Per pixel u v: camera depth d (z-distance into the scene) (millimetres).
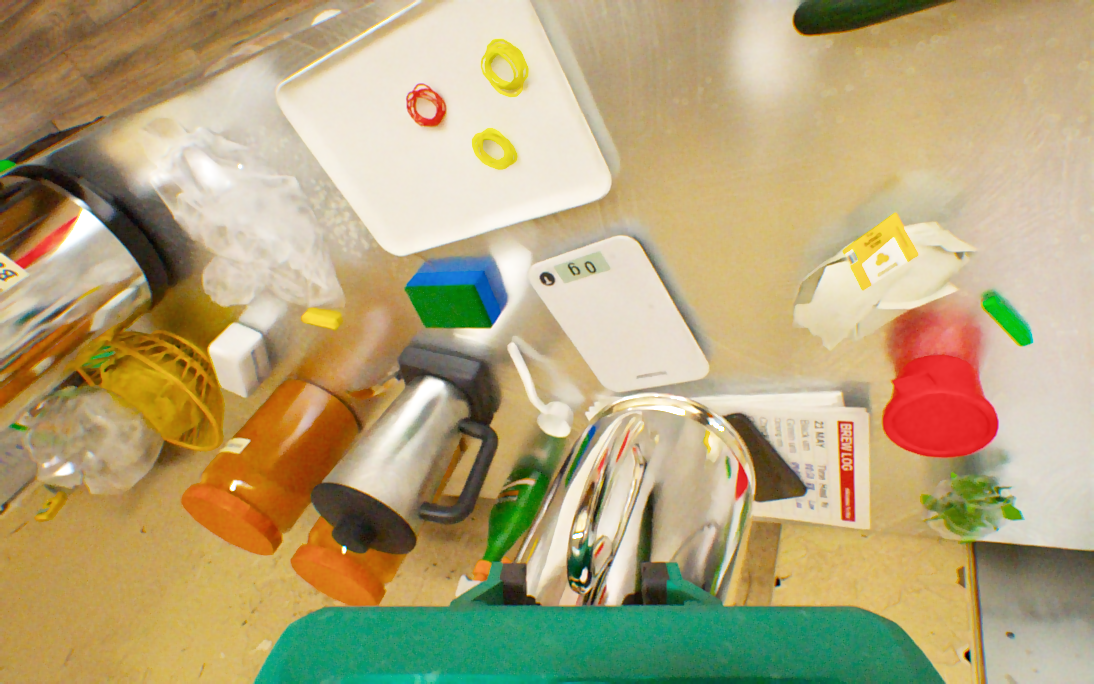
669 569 258
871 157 502
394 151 661
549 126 578
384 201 716
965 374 583
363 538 741
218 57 1346
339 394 1068
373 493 726
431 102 604
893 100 469
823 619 207
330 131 673
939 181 497
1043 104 438
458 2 528
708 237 605
